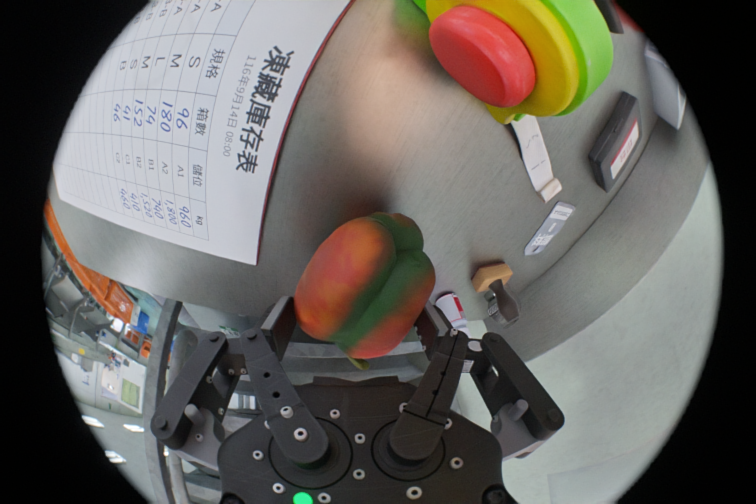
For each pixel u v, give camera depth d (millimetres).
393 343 102
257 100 58
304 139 82
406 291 84
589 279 190
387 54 58
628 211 132
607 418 91
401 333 98
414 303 87
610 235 162
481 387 73
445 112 82
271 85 56
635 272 119
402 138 91
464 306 279
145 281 117
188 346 237
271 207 105
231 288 153
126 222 65
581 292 199
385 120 83
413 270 84
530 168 111
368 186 109
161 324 192
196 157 65
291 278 157
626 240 136
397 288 84
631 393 74
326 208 115
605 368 136
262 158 79
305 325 98
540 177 117
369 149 93
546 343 233
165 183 66
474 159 105
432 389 51
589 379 154
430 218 136
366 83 68
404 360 437
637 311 113
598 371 145
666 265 73
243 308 181
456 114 83
